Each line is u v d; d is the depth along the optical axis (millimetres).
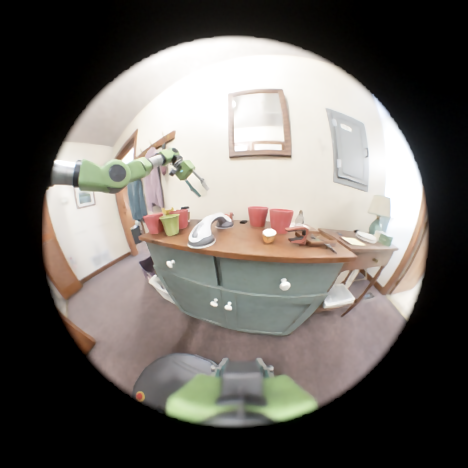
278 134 387
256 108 333
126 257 1346
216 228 450
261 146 445
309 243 247
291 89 211
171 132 488
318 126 294
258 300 314
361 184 320
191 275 359
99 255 787
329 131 281
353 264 265
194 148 534
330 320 440
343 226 468
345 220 450
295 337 426
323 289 241
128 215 2769
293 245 266
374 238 217
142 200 756
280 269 252
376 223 259
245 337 496
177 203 722
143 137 548
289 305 304
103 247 884
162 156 278
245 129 415
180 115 431
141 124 483
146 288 826
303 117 299
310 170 429
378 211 225
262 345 424
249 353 379
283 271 252
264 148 446
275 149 433
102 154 542
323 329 399
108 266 938
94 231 716
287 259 218
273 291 288
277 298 290
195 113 417
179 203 717
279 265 248
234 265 283
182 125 470
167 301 742
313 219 525
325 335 348
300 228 234
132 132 533
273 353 355
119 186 149
